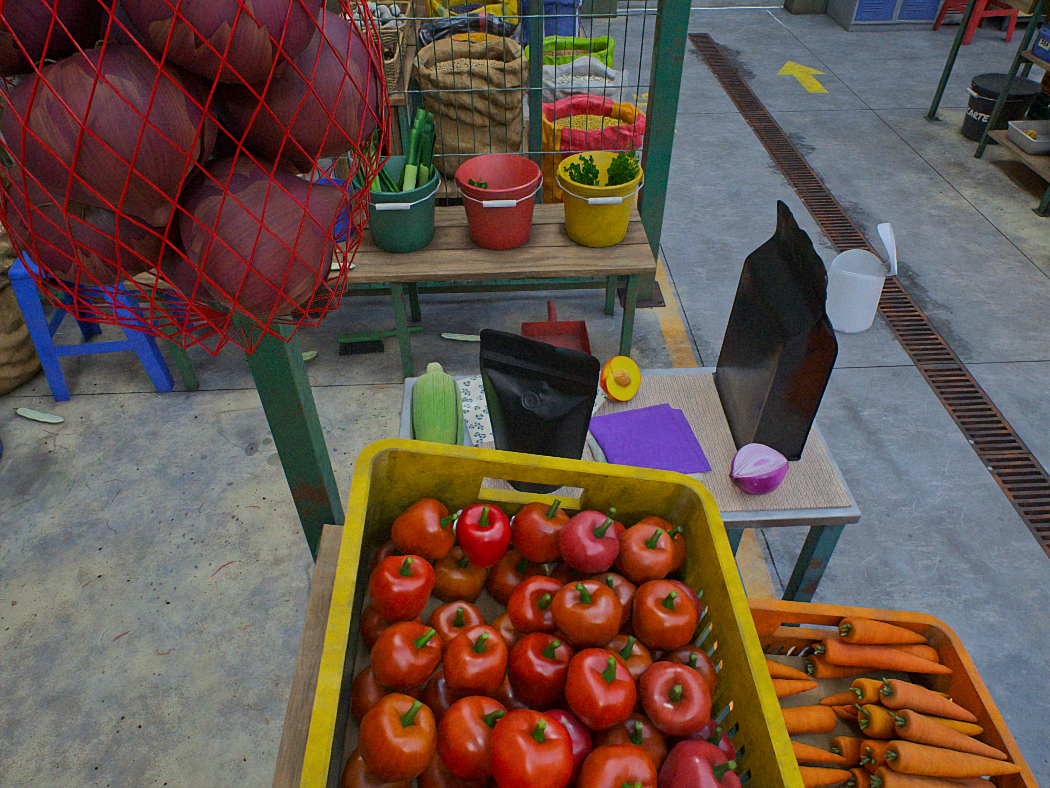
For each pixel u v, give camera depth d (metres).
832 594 1.769
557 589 0.669
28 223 0.303
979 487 2.017
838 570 1.820
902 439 2.156
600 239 2.143
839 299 2.486
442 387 1.078
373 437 2.175
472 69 2.282
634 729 0.585
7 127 0.255
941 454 2.110
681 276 2.812
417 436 1.024
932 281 2.777
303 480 0.808
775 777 0.554
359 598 0.750
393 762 0.537
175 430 2.202
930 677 0.977
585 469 0.740
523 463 0.728
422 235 2.134
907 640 0.952
